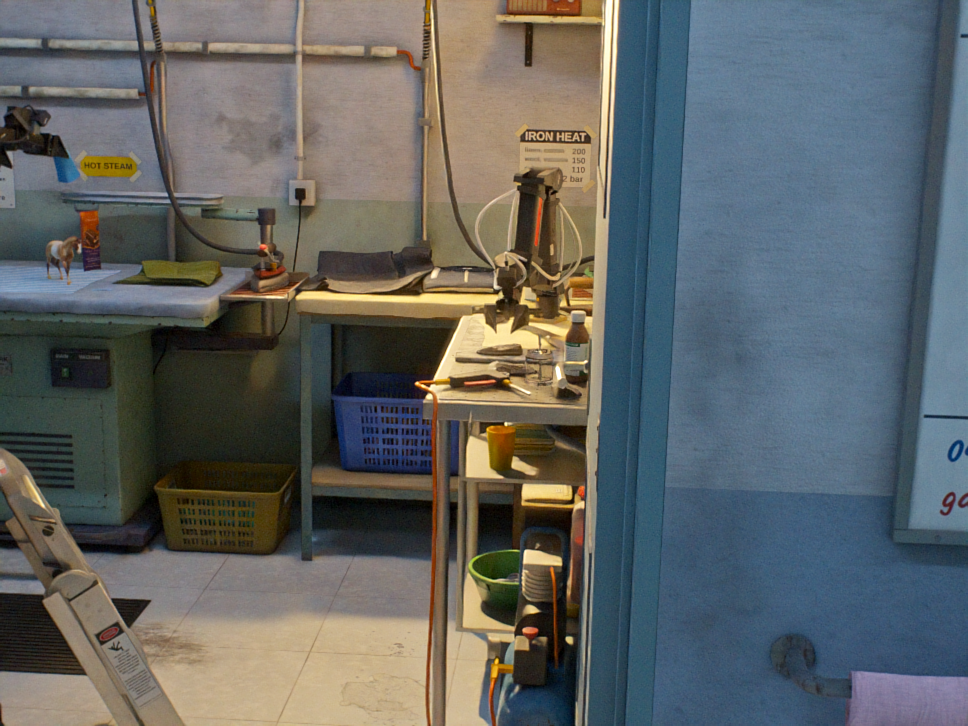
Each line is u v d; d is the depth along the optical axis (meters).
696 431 1.545
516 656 2.966
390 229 4.668
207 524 4.338
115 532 4.207
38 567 3.116
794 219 1.485
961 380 1.499
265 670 3.545
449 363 3.092
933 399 1.505
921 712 1.484
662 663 1.609
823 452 1.540
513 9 4.345
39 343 4.259
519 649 2.967
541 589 3.123
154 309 3.996
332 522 4.686
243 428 4.862
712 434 1.544
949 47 1.418
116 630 2.743
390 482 4.289
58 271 4.491
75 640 2.706
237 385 4.829
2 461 2.847
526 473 3.373
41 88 4.604
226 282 4.356
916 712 1.485
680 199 1.489
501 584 3.485
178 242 4.730
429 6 4.337
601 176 2.137
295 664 3.584
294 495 4.904
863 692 1.491
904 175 1.467
